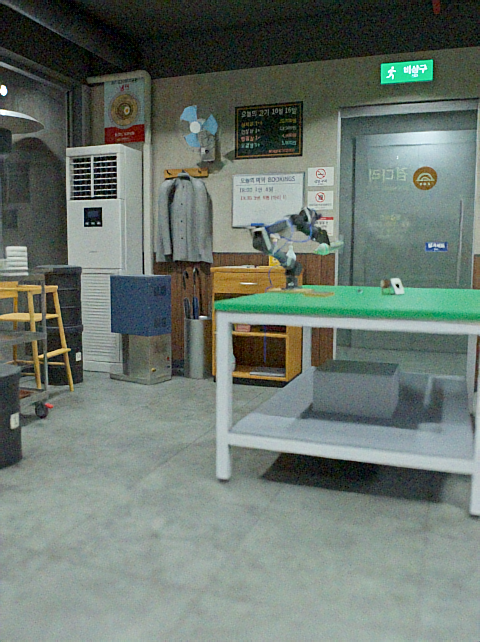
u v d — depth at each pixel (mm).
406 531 2029
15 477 2498
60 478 2498
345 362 2948
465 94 3971
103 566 1787
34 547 1895
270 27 4396
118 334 4686
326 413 2712
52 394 4006
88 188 4720
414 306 2270
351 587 1680
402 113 4159
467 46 3932
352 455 2263
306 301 2480
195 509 2208
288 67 4381
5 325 4909
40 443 2960
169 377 4507
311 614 1549
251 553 1879
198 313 4726
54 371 4268
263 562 1822
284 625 1502
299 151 4418
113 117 4943
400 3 4033
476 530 2029
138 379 4377
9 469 2591
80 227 4708
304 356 3834
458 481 2484
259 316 2339
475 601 1599
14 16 4070
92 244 4684
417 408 2803
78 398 3903
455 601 1601
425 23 4010
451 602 1597
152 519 2119
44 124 5200
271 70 4429
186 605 1588
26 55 4216
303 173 4417
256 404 3786
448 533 2010
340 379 2695
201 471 2602
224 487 2423
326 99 4308
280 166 4485
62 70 4622
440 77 4016
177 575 1742
